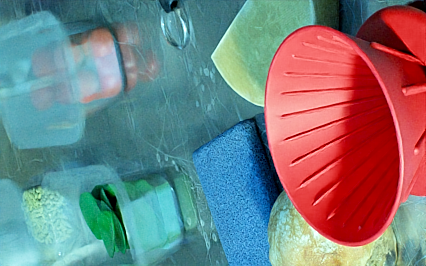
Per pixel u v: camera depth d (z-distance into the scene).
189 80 0.820
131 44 0.882
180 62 0.825
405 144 0.518
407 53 0.614
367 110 0.614
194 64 0.809
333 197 0.596
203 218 0.853
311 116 0.607
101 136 0.969
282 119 0.603
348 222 0.579
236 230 0.787
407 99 0.533
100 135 0.970
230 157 0.770
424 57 0.573
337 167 0.606
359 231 0.566
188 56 0.813
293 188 0.601
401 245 0.659
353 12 0.645
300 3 0.642
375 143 0.611
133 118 0.910
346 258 0.643
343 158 0.607
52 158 1.074
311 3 0.634
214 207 0.805
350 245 0.564
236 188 0.774
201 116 0.818
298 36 0.562
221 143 0.776
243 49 0.704
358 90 0.609
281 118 0.602
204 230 0.856
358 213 0.581
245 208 0.770
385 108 0.617
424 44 0.570
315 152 0.606
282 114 0.602
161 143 0.880
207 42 0.786
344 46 0.570
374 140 0.612
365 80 0.608
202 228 0.858
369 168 0.602
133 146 0.922
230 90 0.777
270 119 0.601
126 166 0.942
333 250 0.645
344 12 0.652
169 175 0.882
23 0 1.041
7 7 1.078
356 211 0.582
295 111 0.604
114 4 0.890
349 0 0.645
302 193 0.600
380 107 0.615
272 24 0.669
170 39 0.829
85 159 1.009
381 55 0.540
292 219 0.658
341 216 0.585
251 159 0.750
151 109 0.880
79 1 0.942
